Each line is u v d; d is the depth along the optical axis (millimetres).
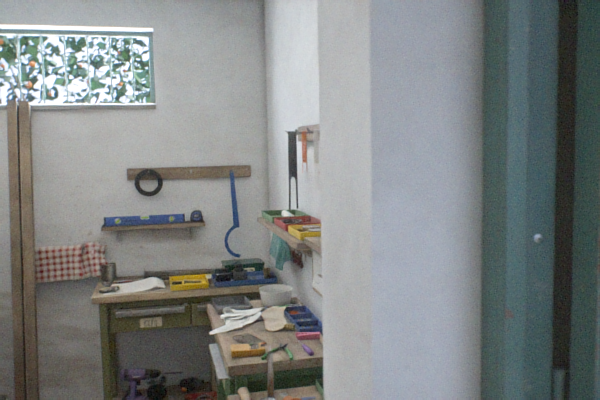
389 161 641
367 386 676
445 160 656
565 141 745
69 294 3457
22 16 3276
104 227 3354
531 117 636
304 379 2178
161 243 3551
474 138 661
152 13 3428
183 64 3491
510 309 634
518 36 609
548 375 668
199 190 3575
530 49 629
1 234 3347
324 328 845
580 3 621
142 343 3577
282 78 3151
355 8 663
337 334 783
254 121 3614
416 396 672
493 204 646
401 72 635
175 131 3514
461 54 649
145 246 3532
